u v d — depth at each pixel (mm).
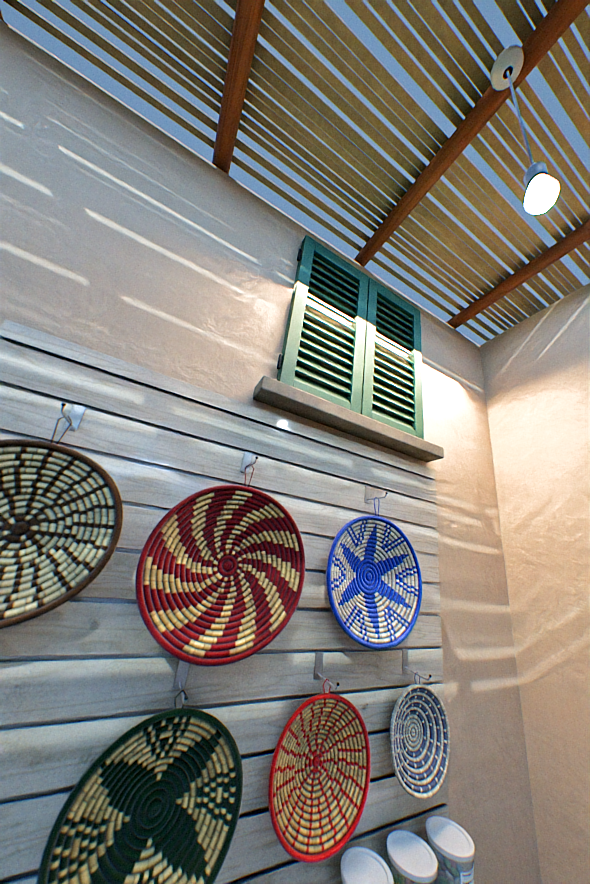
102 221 858
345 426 1047
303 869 674
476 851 924
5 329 662
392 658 933
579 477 1224
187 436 809
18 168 783
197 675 671
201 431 821
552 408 1383
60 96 893
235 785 602
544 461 1353
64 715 554
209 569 713
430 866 693
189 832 563
